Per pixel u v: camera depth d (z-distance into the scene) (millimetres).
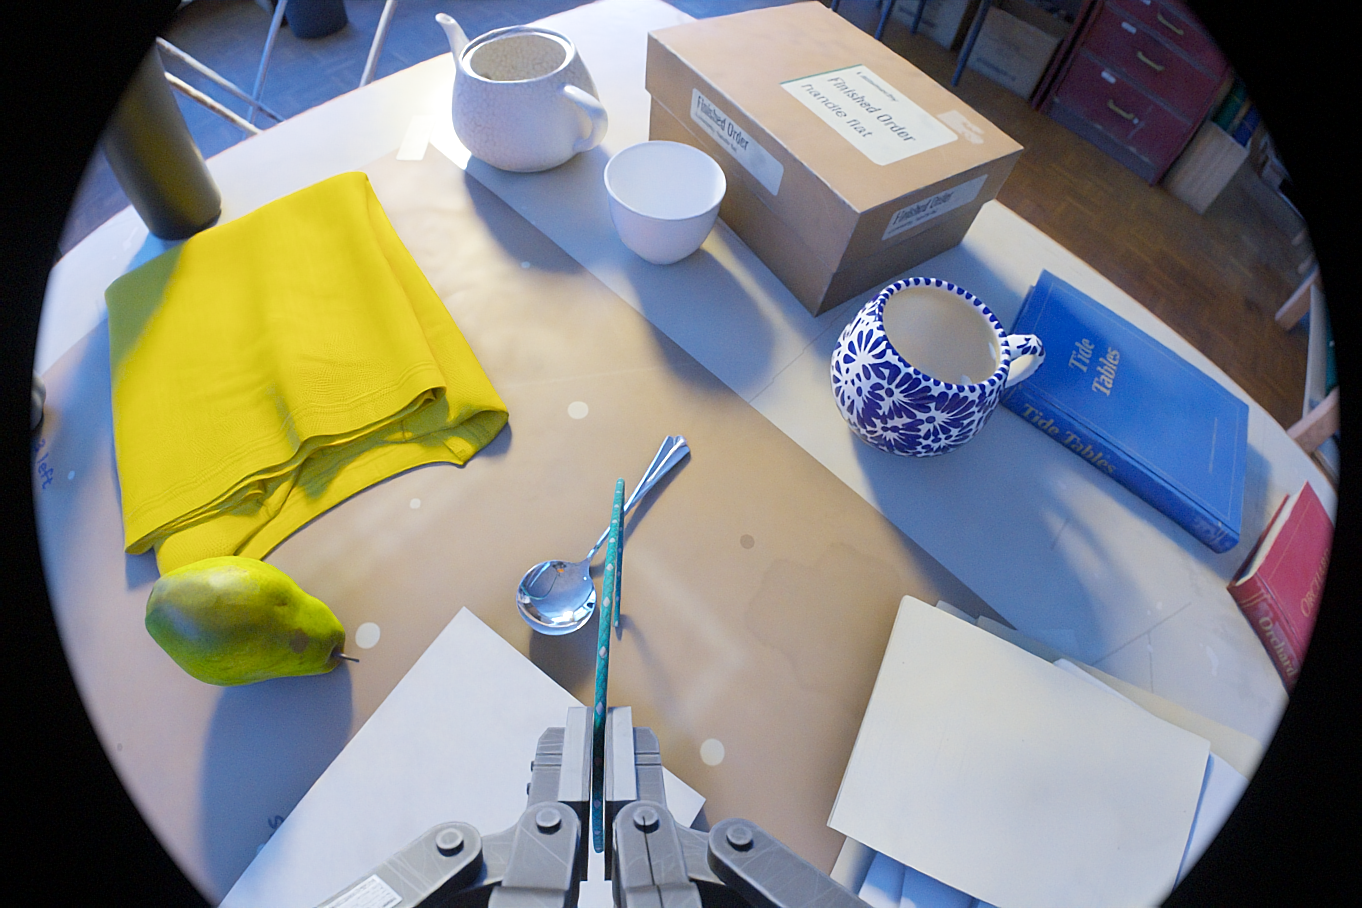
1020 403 393
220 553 294
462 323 396
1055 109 2156
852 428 361
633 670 295
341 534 314
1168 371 417
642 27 640
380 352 365
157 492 301
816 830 265
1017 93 2241
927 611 307
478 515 328
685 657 301
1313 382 1275
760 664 303
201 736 252
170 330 360
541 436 358
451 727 252
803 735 287
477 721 255
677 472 355
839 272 397
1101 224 1847
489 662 269
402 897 86
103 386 342
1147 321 477
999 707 280
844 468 369
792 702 295
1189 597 345
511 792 242
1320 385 1276
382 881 88
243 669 230
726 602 318
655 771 131
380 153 483
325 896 211
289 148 480
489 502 333
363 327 374
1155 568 354
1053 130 2142
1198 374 421
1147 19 1694
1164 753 272
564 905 85
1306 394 1261
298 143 484
